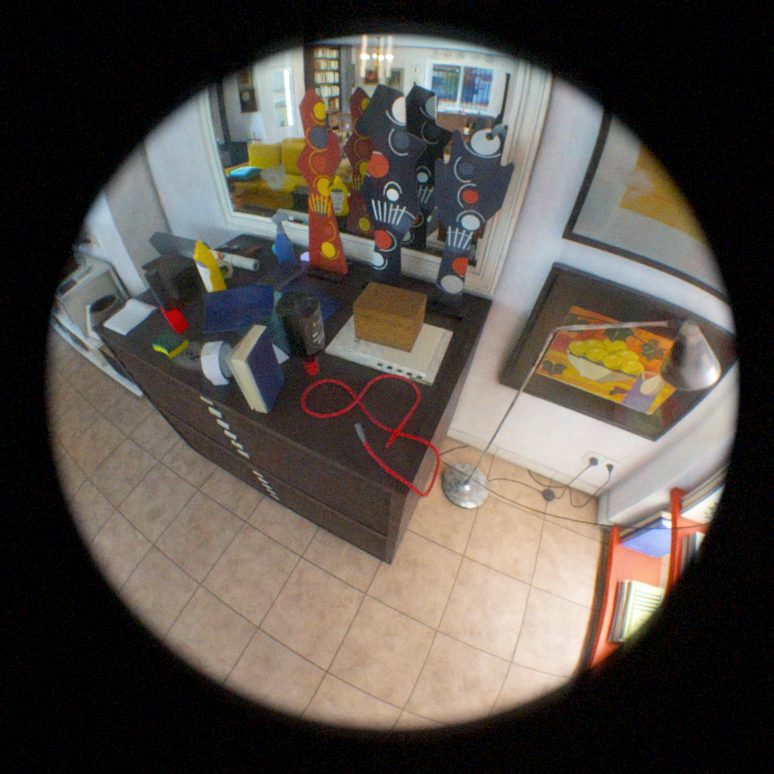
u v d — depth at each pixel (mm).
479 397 1470
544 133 687
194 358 831
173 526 1381
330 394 766
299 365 828
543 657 1086
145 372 952
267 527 1420
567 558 1363
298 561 1329
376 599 1244
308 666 1060
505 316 1115
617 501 1389
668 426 1055
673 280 767
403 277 1150
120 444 1650
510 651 1112
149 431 1724
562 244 860
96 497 1421
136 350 846
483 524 1473
